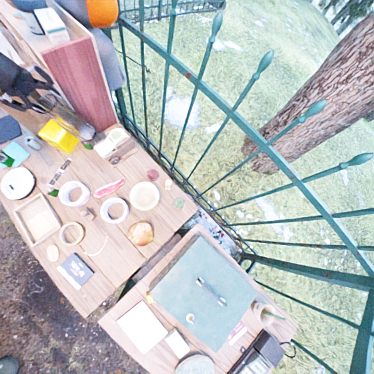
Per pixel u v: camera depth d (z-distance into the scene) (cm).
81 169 62.3
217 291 45.6
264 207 174.7
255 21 348.9
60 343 95.8
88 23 49.2
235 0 384.4
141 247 58.4
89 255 53.3
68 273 48.2
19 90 30.8
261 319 49.0
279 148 149.1
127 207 59.3
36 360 88.5
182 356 44.3
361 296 160.4
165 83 71.6
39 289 104.5
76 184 56.2
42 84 34.1
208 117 196.2
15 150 56.9
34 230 50.7
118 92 117.9
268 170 182.7
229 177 171.3
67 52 35.2
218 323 42.6
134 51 199.8
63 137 55.7
